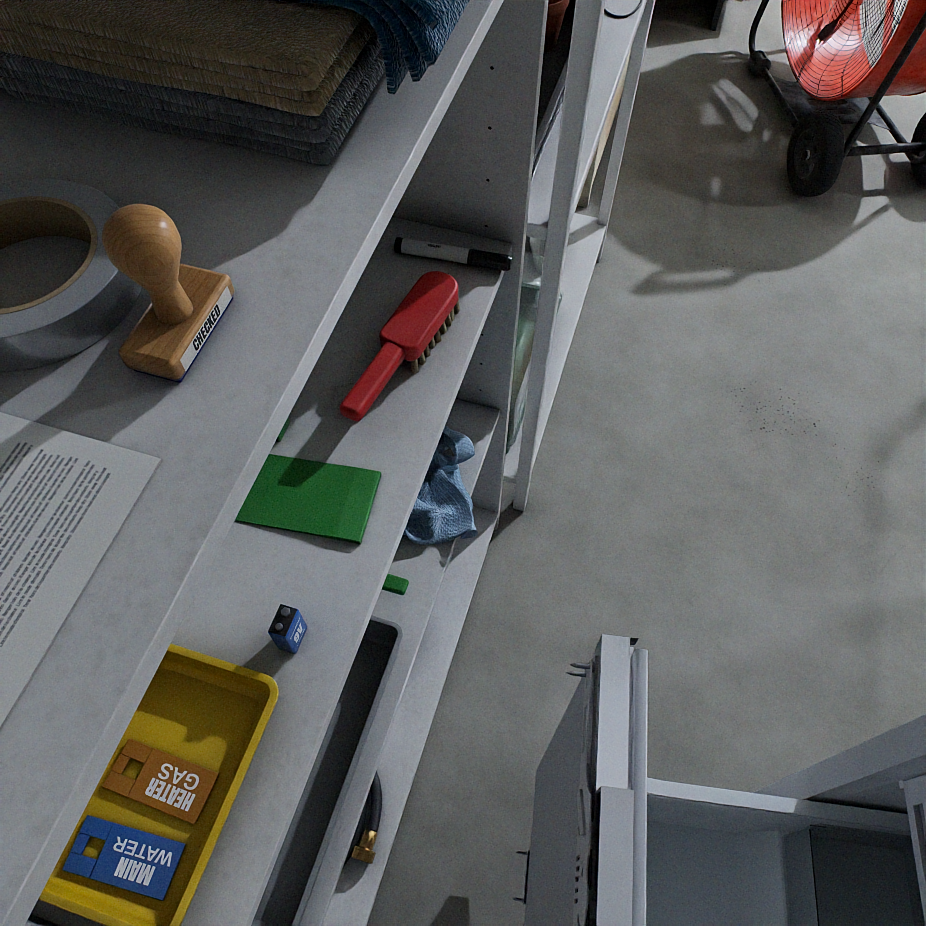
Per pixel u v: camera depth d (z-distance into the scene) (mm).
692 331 1822
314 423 769
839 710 1371
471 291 861
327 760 925
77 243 421
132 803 587
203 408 365
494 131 785
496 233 898
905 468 1630
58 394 368
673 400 1718
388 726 947
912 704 1377
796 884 974
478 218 887
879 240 1981
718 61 2382
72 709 293
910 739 722
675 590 1486
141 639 307
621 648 627
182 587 319
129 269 329
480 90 751
